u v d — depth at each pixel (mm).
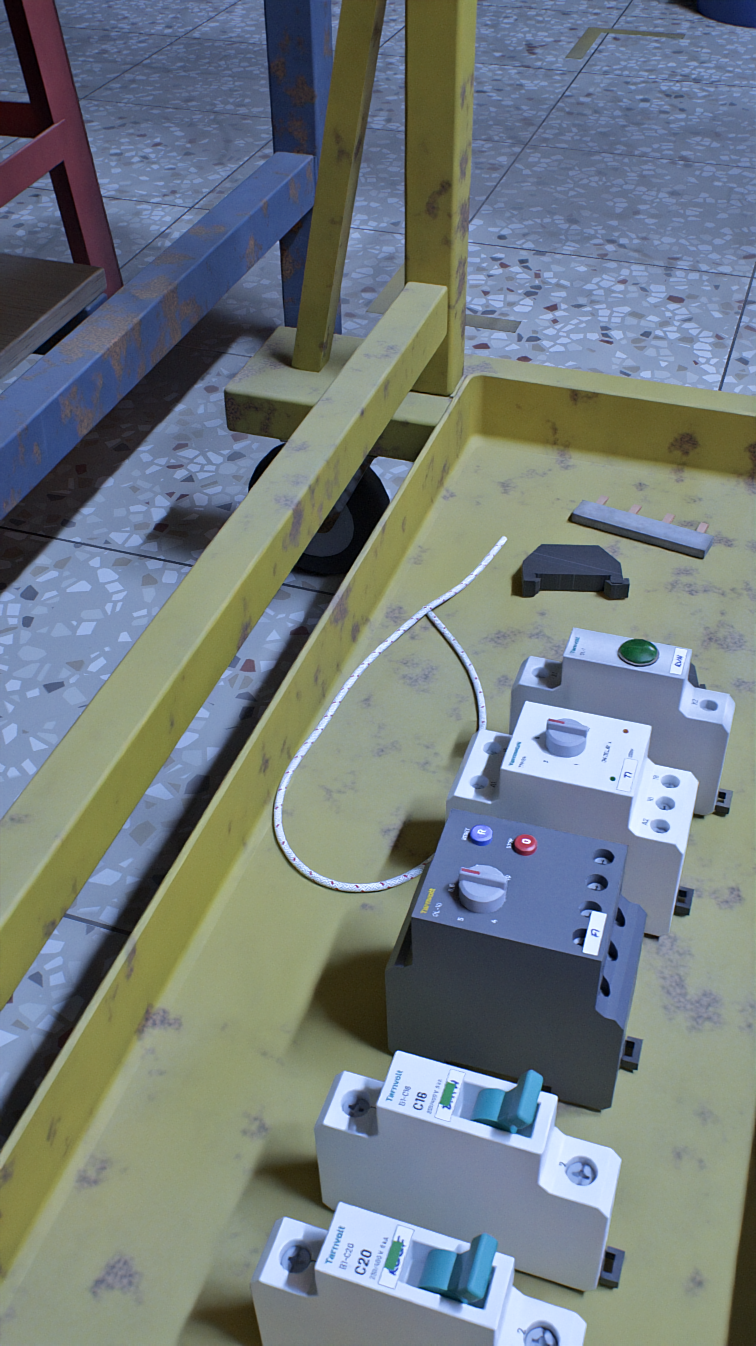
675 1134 404
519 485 687
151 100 1675
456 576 626
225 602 498
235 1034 433
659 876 439
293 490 556
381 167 1481
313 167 1009
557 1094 410
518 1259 366
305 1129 406
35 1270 374
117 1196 390
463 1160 340
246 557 519
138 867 690
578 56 1800
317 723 547
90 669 814
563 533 653
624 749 435
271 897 477
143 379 1103
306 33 948
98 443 1024
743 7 1886
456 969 384
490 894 371
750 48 1821
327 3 959
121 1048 420
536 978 374
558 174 1458
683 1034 431
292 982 448
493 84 1710
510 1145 328
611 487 685
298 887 481
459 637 591
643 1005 440
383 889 479
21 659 823
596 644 478
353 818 507
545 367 785
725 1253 375
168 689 461
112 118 1623
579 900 377
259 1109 412
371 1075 421
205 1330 361
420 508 649
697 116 1603
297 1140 404
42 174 1054
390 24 1936
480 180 1447
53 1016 620
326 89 991
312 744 538
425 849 494
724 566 630
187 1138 405
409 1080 342
